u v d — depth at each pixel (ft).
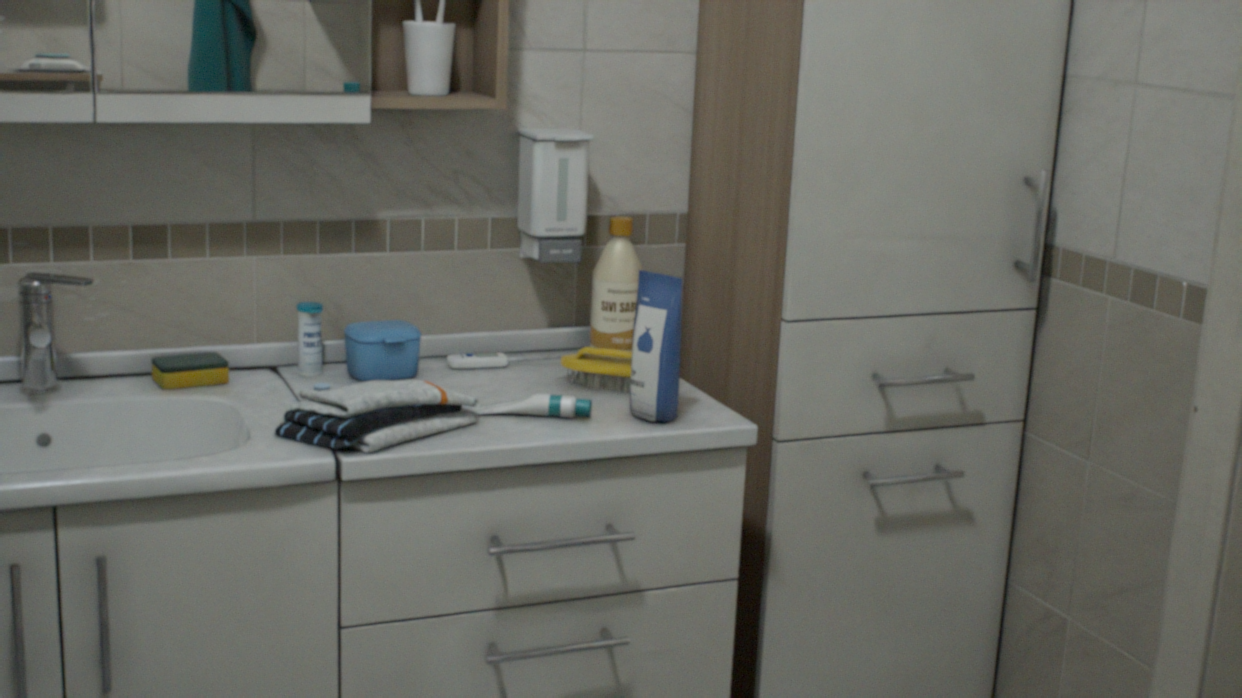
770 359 7.219
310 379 7.094
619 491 6.567
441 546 6.301
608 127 7.713
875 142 7.004
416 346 7.137
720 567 6.867
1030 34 7.192
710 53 7.636
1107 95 7.111
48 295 6.594
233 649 6.056
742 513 7.580
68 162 6.748
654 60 7.721
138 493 5.702
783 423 7.182
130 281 6.978
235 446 6.581
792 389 7.155
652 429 6.563
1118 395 7.152
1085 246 7.313
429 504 6.234
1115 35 7.037
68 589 5.739
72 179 6.772
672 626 6.844
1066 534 7.559
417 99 6.869
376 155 7.284
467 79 7.317
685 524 6.739
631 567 6.684
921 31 6.956
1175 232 6.748
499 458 6.249
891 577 7.660
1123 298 7.085
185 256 7.049
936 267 7.306
